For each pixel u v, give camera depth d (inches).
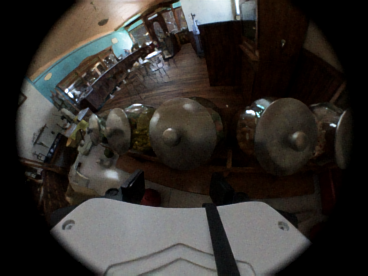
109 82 150.93
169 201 11.67
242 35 37.76
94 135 10.16
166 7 165.84
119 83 173.00
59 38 50.88
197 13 89.46
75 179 15.73
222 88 75.16
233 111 12.11
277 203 7.47
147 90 110.72
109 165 18.06
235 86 72.70
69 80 126.54
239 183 10.27
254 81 37.40
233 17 82.77
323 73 11.48
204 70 100.82
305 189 6.34
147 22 195.88
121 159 17.39
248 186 9.70
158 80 118.14
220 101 67.70
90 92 117.13
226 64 60.94
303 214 5.08
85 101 118.23
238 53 51.40
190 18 89.38
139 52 207.47
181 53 174.23
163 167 14.29
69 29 53.49
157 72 139.11
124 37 238.01
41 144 48.55
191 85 88.96
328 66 8.84
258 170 6.77
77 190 10.19
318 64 12.00
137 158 14.57
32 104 36.38
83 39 114.66
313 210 4.41
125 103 111.65
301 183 6.98
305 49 14.80
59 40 54.30
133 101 106.54
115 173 16.48
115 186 14.84
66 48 88.76
